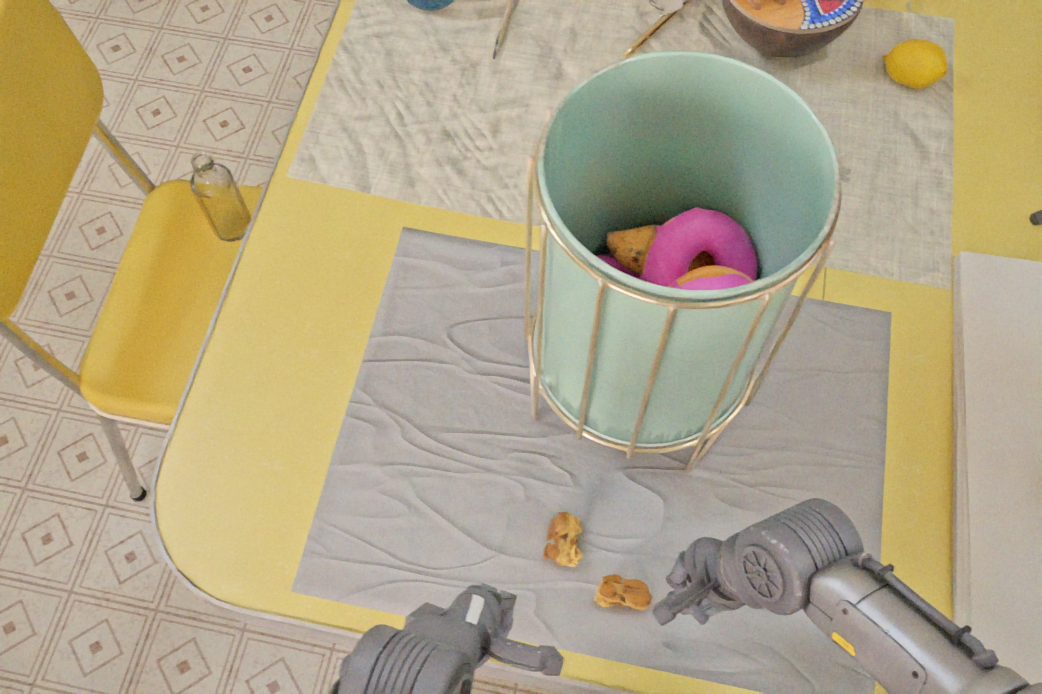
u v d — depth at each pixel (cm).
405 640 56.4
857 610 57.8
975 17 118.8
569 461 93.8
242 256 104.4
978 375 95.5
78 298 189.4
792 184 74.6
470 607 64.5
